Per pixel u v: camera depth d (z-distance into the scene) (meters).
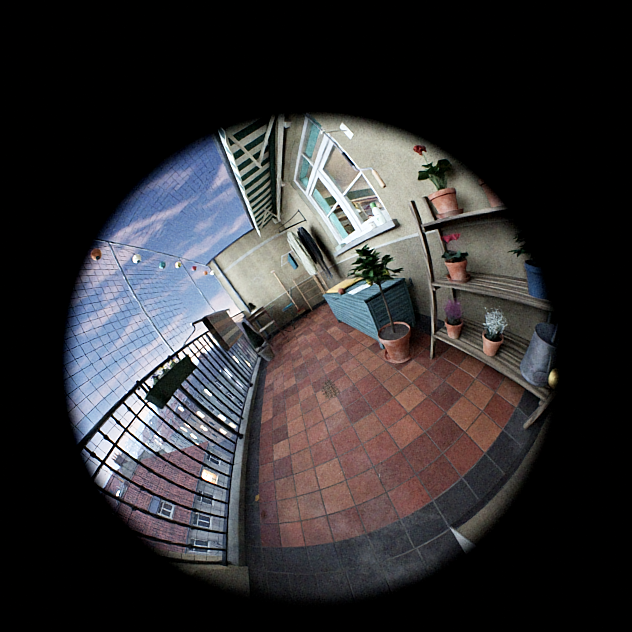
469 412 0.424
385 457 0.564
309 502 0.543
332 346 1.700
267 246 2.776
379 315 1.029
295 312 3.682
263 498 0.649
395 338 0.883
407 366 0.901
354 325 1.548
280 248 2.865
